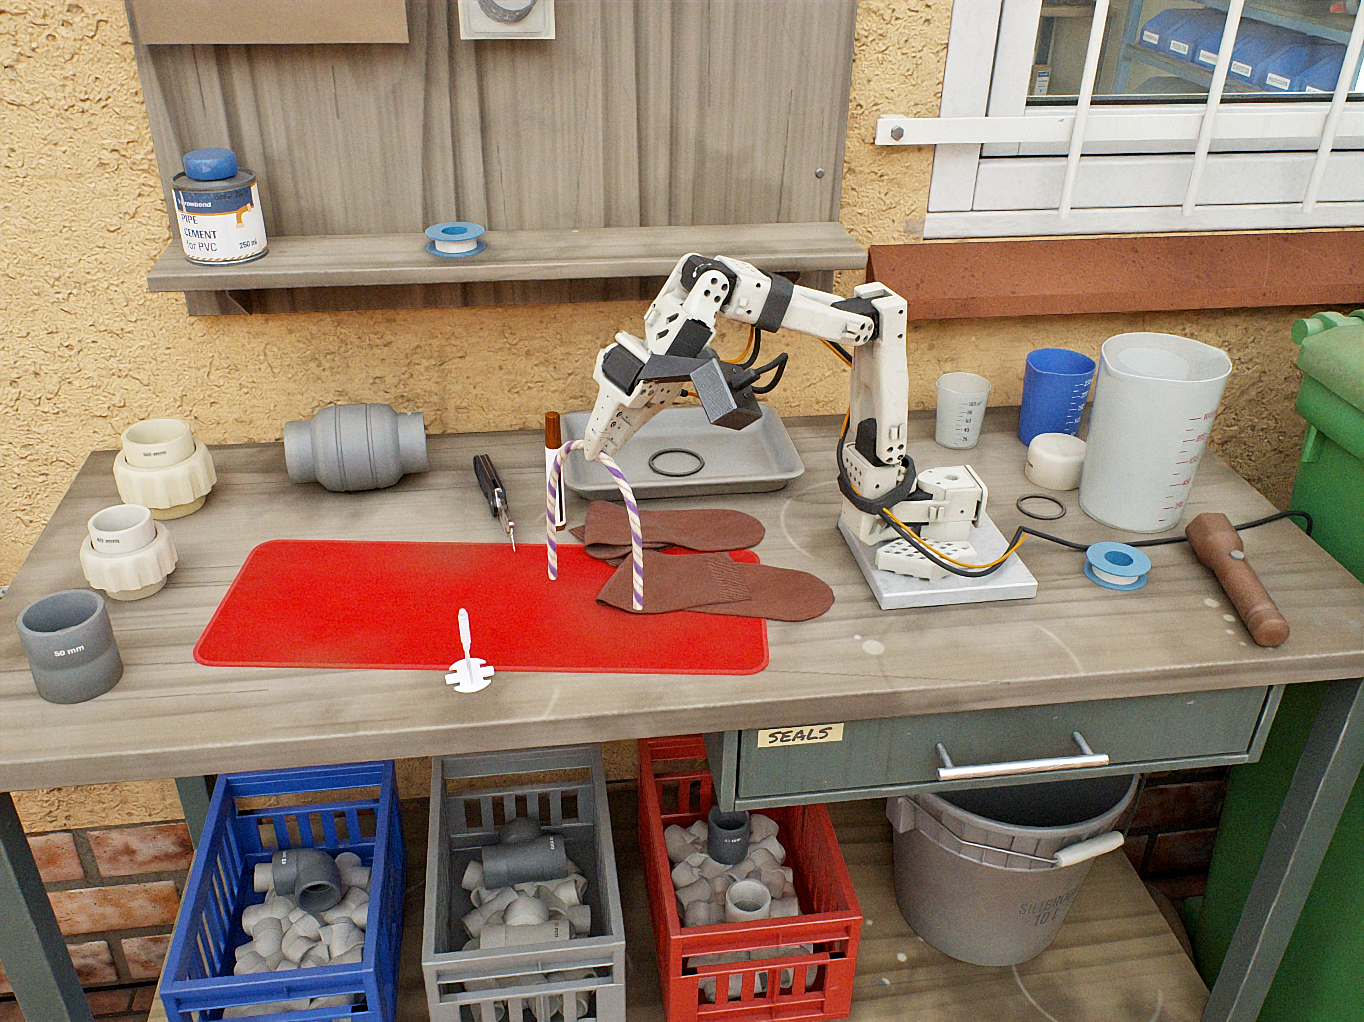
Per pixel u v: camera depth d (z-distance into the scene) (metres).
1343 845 1.206
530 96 1.111
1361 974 1.199
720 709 0.909
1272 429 1.454
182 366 1.215
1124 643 0.982
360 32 1.030
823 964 1.340
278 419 1.259
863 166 1.211
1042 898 1.276
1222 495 1.201
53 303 1.164
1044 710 0.974
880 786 0.995
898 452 0.977
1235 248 1.303
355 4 1.018
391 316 1.220
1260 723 1.020
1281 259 1.304
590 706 0.901
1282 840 1.133
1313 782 1.083
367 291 1.183
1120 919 1.418
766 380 1.320
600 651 0.957
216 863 1.295
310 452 1.130
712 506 1.164
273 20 1.015
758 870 1.411
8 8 1.029
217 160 1.034
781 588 1.038
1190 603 1.034
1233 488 1.214
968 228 1.262
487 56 1.088
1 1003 1.633
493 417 1.294
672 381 0.861
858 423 1.010
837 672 0.942
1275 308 1.367
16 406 1.211
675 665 0.943
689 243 1.145
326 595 1.018
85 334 1.184
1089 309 1.271
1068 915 1.422
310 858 1.341
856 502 1.008
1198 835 1.828
